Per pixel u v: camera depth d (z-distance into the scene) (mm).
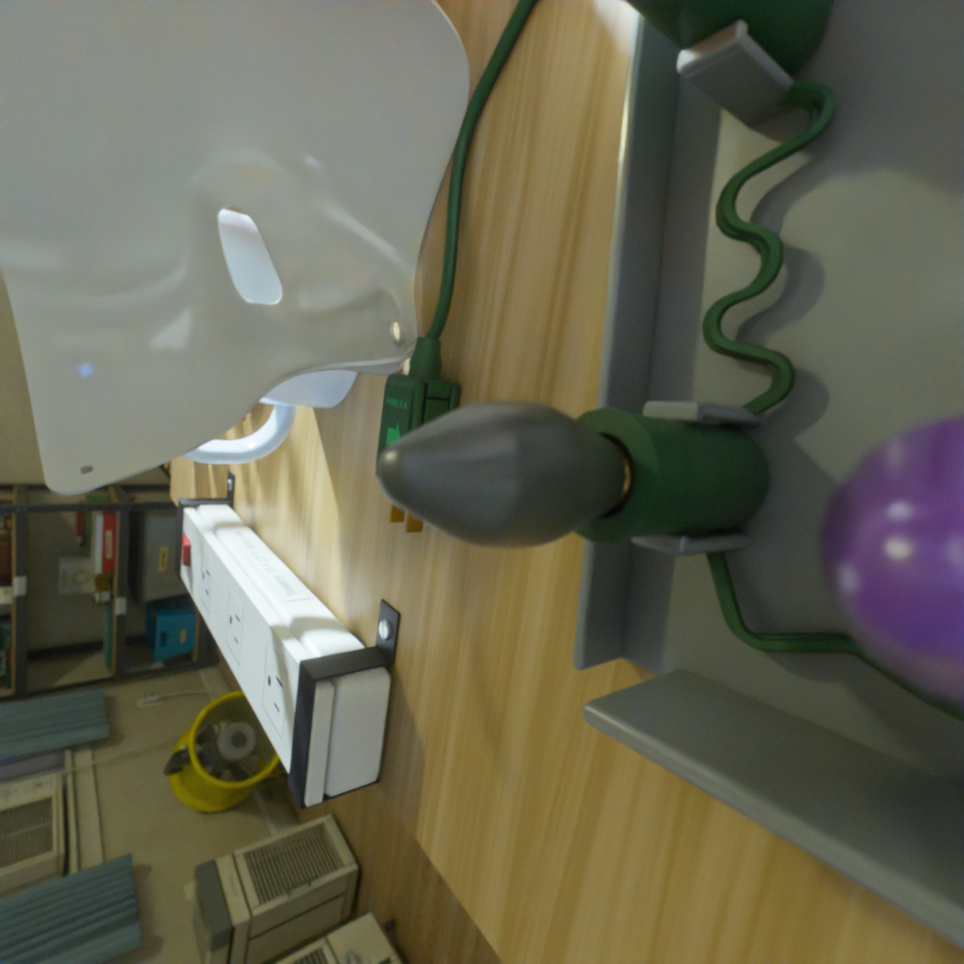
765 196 115
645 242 129
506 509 71
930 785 90
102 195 191
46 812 2218
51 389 189
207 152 197
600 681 155
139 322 206
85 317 199
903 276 97
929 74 94
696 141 127
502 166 187
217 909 1686
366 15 182
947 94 93
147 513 3028
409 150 208
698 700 113
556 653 168
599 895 155
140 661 3344
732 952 126
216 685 3204
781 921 117
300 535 327
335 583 289
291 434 338
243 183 205
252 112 197
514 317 182
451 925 1502
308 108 200
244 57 188
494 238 190
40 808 2258
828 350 106
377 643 252
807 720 108
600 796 154
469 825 201
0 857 2049
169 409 200
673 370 131
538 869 173
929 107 94
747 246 118
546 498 73
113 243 198
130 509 2905
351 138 206
